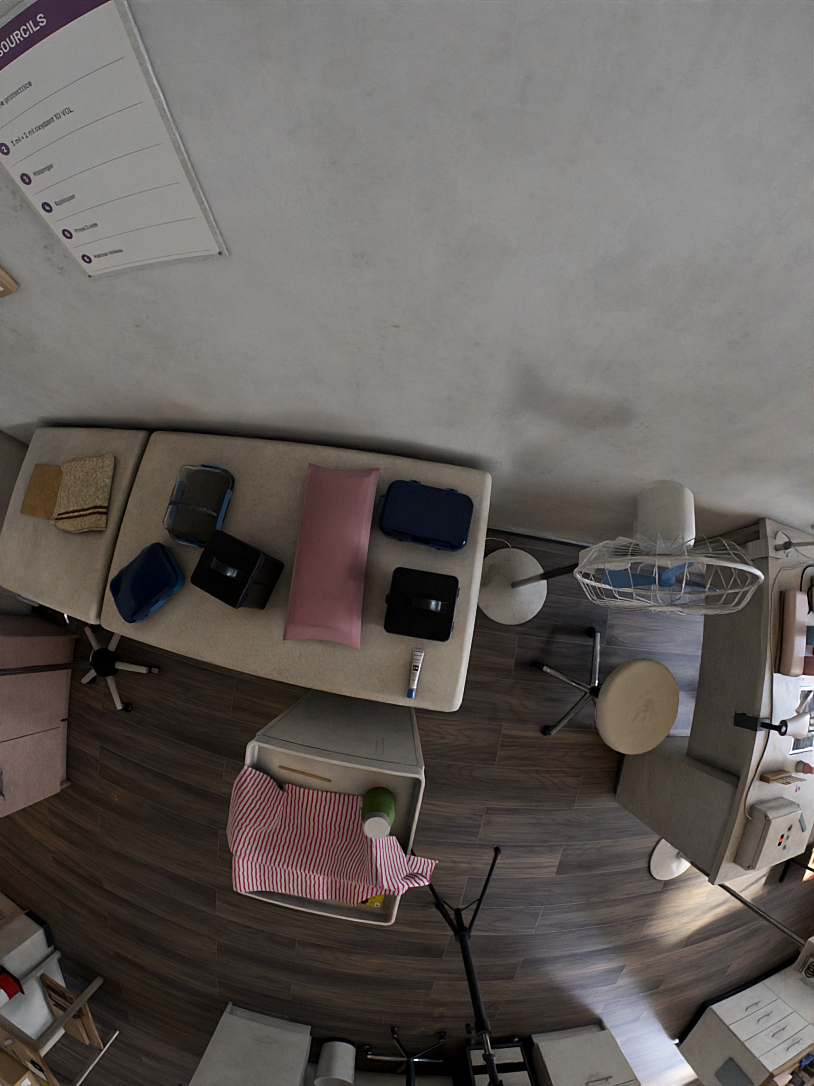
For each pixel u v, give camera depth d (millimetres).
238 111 194
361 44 135
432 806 1361
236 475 921
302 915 1228
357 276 430
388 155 252
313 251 390
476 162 247
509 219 308
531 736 1422
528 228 314
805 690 725
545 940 1185
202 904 1214
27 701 1094
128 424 1001
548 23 95
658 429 623
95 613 854
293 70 157
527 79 151
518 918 1225
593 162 214
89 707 1408
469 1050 920
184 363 667
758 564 940
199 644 835
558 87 151
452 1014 1068
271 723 751
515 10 90
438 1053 973
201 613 850
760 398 432
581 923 1201
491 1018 1051
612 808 1340
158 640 836
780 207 160
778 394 404
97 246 337
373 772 651
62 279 389
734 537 988
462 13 101
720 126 122
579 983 1093
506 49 127
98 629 1482
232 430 989
